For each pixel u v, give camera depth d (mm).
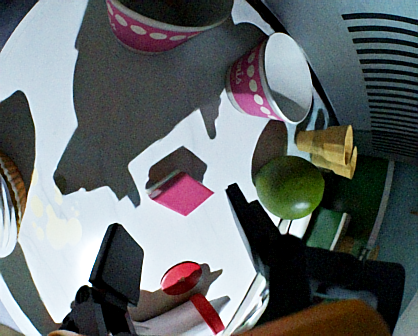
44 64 55
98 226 101
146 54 93
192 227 152
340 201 381
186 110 126
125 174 108
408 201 236
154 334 108
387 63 92
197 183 118
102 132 93
